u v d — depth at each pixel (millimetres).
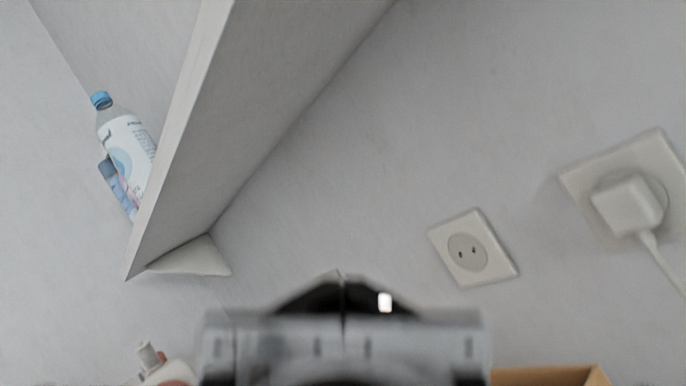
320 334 122
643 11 291
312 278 798
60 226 1149
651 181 324
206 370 125
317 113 579
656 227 336
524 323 485
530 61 357
